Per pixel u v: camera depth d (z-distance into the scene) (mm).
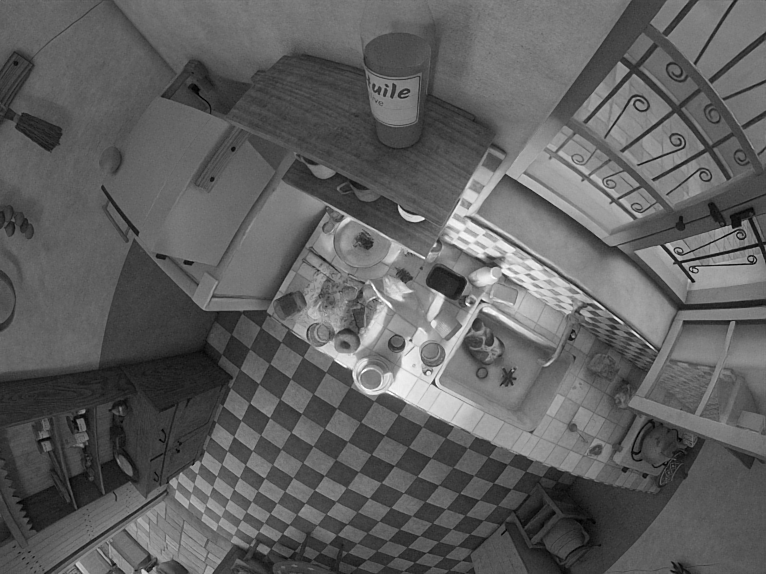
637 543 611
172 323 1339
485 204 686
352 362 930
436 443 1701
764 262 267
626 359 916
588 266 669
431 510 1633
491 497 1639
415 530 1609
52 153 254
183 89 685
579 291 666
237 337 1786
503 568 1131
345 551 1575
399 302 938
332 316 944
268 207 706
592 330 886
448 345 934
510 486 1647
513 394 1074
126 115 511
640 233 518
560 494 1558
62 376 488
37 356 330
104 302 768
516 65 225
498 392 1076
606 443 875
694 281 617
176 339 1431
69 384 508
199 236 529
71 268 525
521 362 1089
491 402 1034
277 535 1585
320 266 963
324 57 354
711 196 264
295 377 1757
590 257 671
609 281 664
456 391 938
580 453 874
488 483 1655
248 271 779
